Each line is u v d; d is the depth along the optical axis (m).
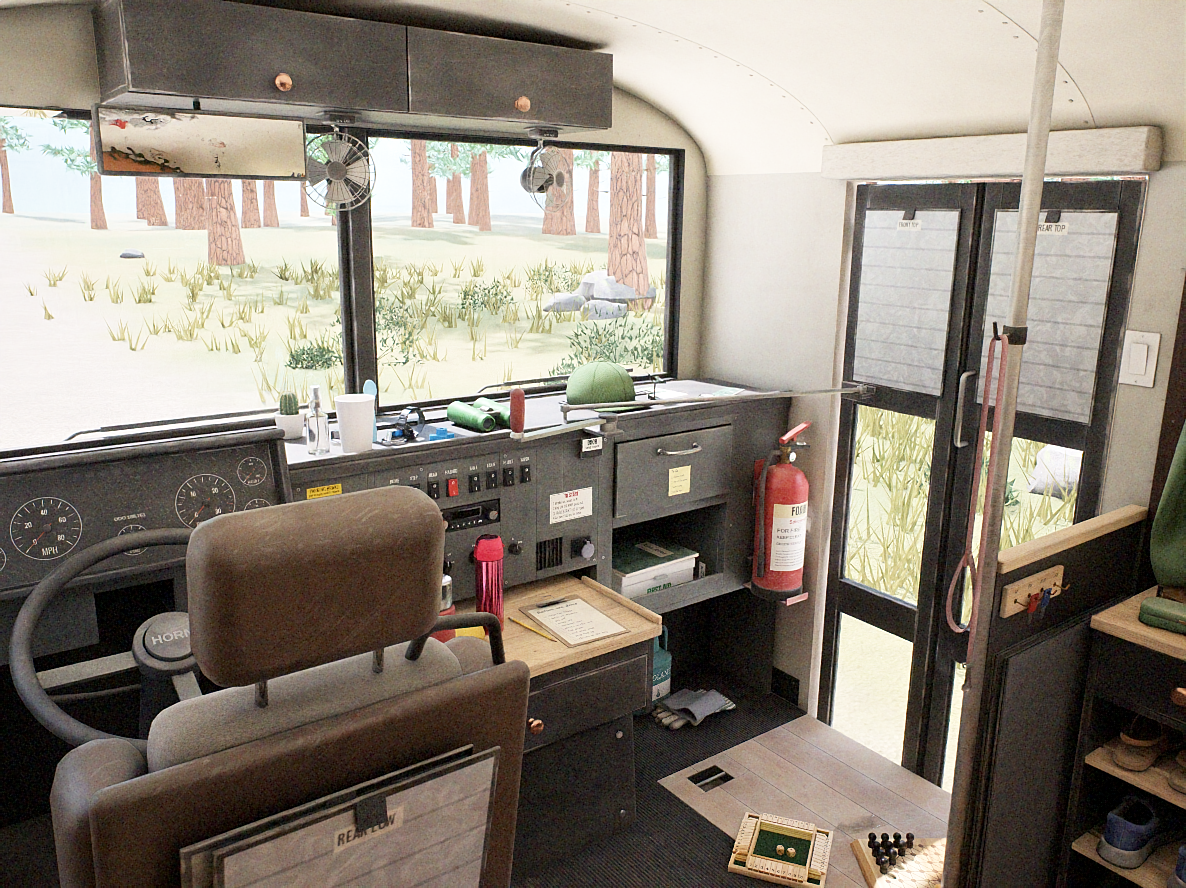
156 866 0.833
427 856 0.982
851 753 2.698
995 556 1.675
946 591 2.479
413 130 2.363
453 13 2.127
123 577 1.778
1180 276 1.913
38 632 1.709
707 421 2.620
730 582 2.809
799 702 2.938
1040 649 1.792
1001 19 1.736
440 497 2.156
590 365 2.579
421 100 2.056
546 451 2.309
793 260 2.730
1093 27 1.689
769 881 2.175
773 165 2.738
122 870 0.814
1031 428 2.232
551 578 2.486
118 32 1.730
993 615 1.723
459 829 0.995
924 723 2.599
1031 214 1.535
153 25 1.724
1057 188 2.111
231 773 0.847
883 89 2.206
